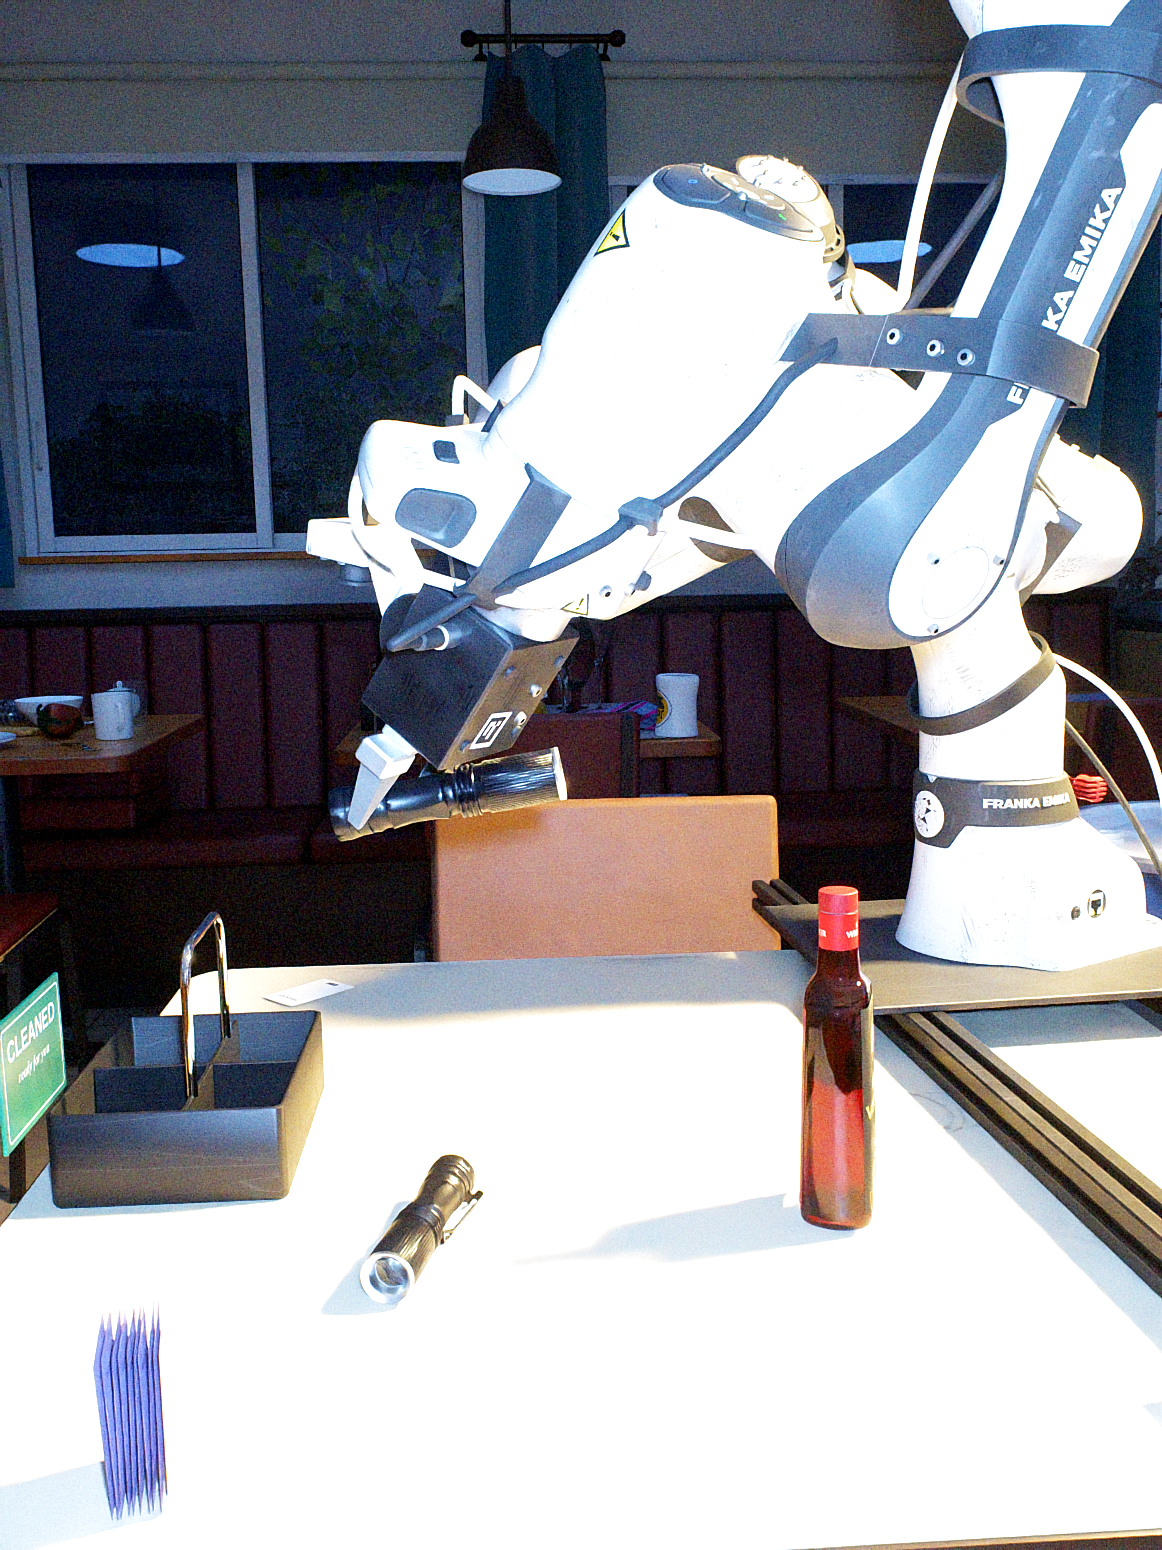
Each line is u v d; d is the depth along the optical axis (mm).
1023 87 493
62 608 3799
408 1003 1114
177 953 3457
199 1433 565
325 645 3761
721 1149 826
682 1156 818
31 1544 502
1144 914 1125
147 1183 764
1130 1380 588
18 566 3776
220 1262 704
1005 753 1050
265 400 3806
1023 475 548
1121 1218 682
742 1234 722
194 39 3595
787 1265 689
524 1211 752
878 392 564
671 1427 562
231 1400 587
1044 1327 629
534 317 3593
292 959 3475
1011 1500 515
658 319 525
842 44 3684
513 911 1498
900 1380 591
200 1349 626
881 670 3840
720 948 1501
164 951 3454
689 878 1502
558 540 567
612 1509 514
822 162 3710
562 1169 804
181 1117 759
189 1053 787
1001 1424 560
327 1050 1009
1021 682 1036
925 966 1061
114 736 2883
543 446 558
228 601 3821
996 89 509
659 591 927
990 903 1061
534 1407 578
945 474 526
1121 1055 967
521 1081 941
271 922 3458
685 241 517
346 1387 594
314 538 652
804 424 564
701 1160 812
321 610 3735
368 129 3635
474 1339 629
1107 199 492
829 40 3680
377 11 3609
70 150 3603
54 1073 638
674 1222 736
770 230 519
